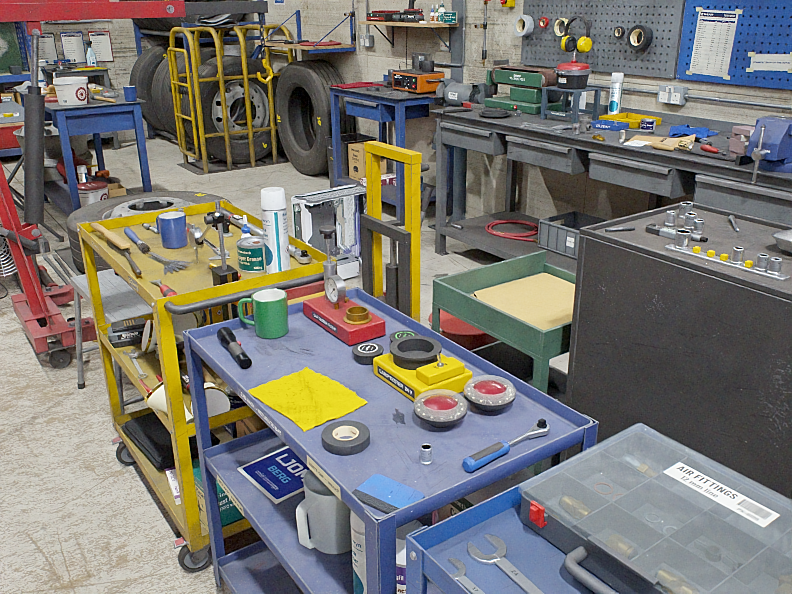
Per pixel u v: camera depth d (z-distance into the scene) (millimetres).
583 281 1863
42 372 3330
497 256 4714
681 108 3854
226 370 1508
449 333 2676
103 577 2149
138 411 2688
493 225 4696
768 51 3417
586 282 1855
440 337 1649
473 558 993
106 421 2939
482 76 5050
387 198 5406
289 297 3741
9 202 3240
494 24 4842
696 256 1655
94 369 3351
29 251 3339
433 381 1417
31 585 2123
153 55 8209
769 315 1469
